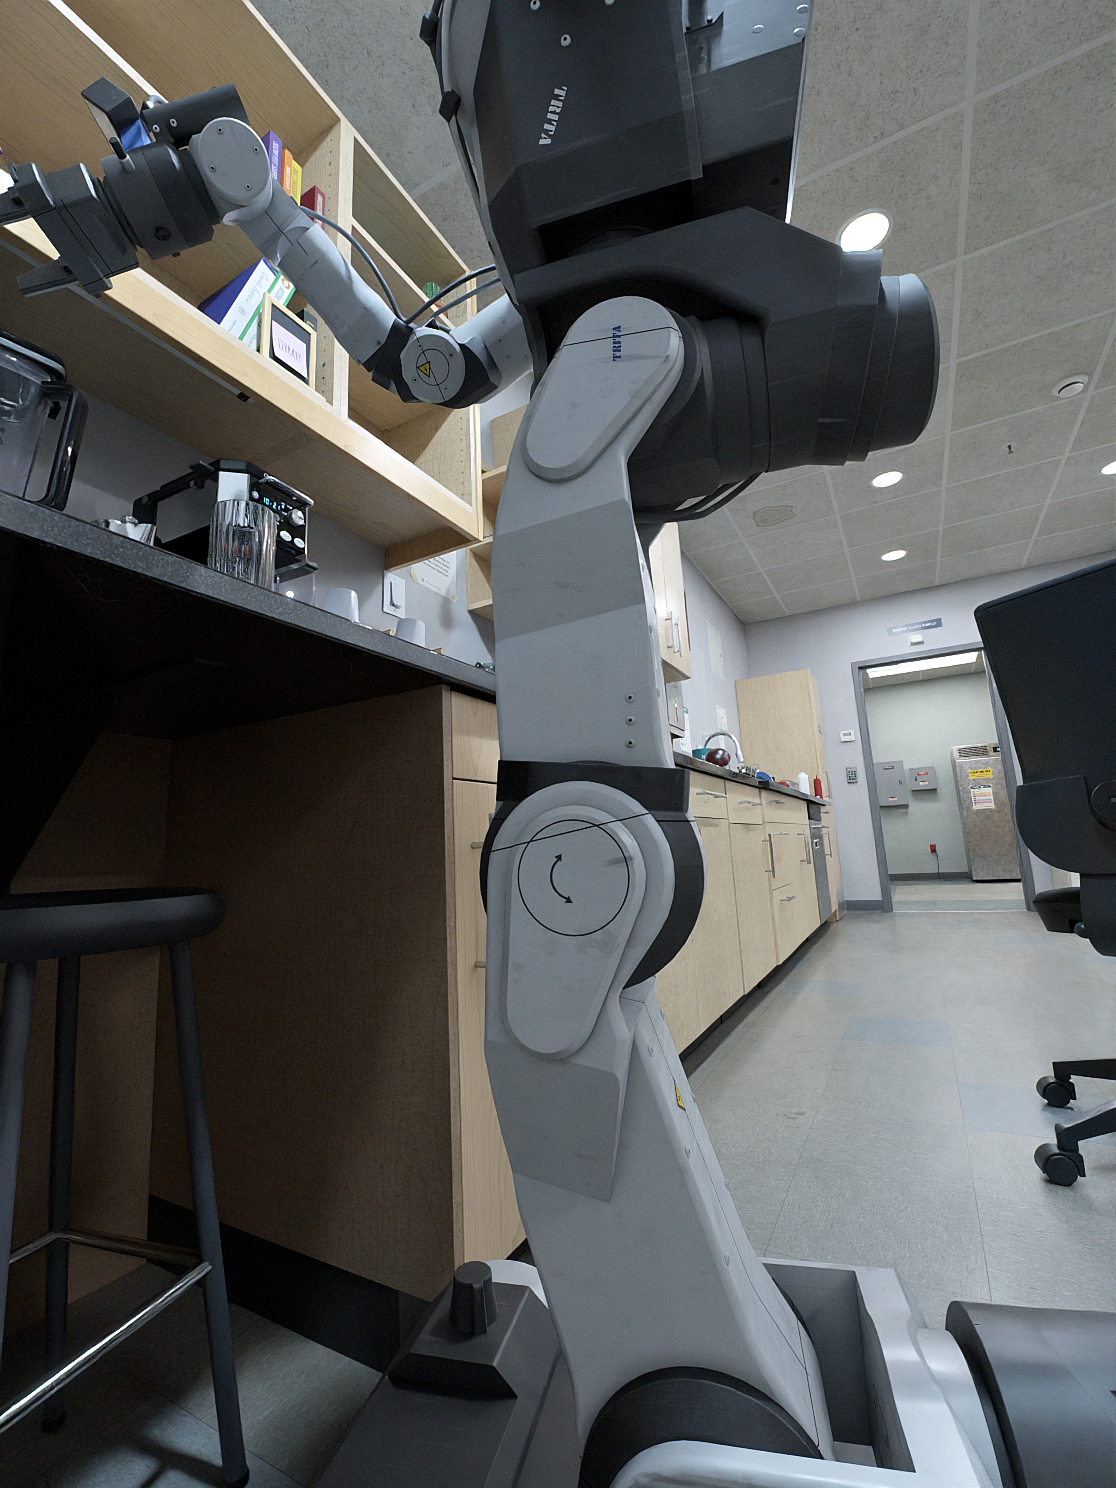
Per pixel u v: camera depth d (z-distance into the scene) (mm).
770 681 5412
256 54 1265
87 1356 542
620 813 376
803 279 432
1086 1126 1152
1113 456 3642
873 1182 1193
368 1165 849
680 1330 360
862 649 5703
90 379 1127
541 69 459
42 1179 939
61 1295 737
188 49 1249
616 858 364
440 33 486
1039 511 4261
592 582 438
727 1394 340
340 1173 870
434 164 1933
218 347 1041
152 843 1149
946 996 2517
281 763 1041
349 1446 488
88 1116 1003
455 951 847
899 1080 1686
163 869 1160
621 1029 359
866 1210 1103
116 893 671
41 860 996
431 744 893
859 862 5487
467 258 2255
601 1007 361
